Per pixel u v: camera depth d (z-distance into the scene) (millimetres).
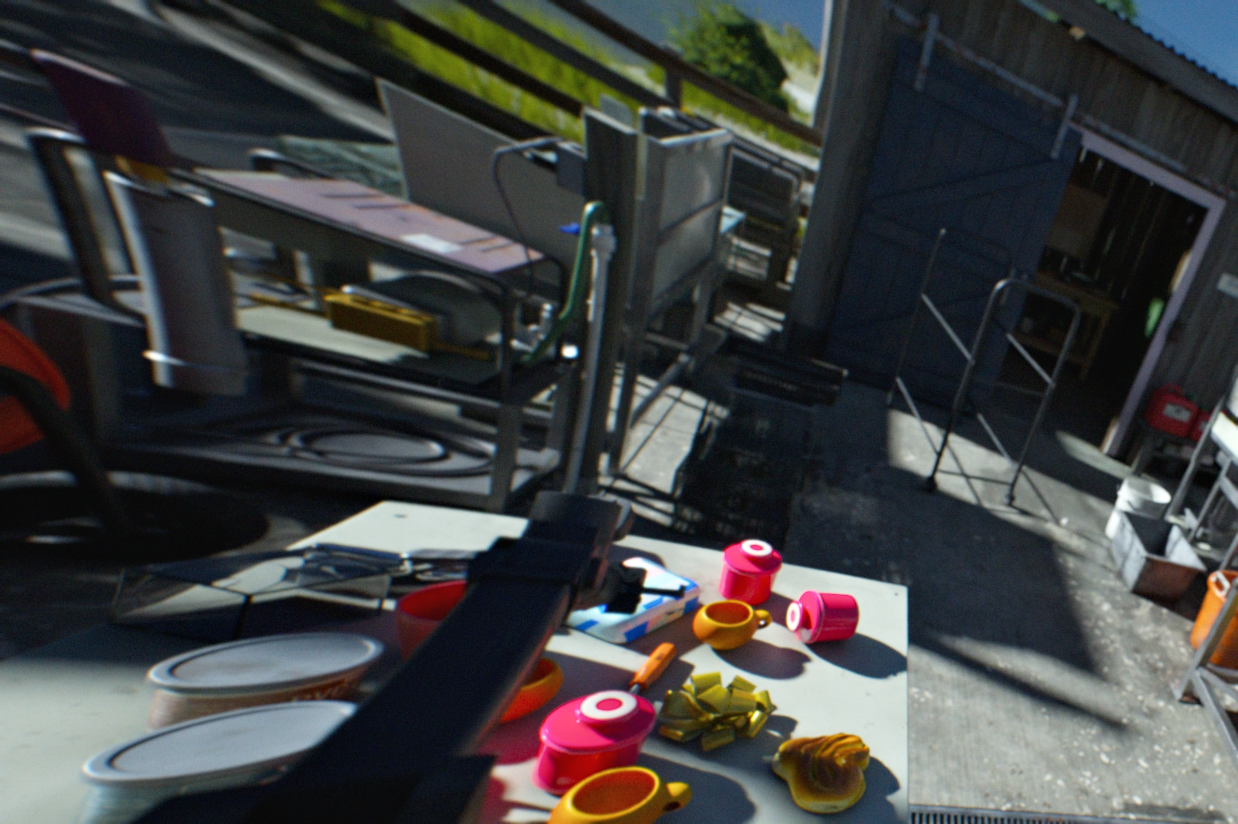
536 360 2553
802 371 4137
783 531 3282
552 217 2728
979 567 3700
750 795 1122
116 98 2162
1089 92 4820
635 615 1275
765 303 5862
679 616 1372
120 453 2490
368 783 587
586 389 2699
